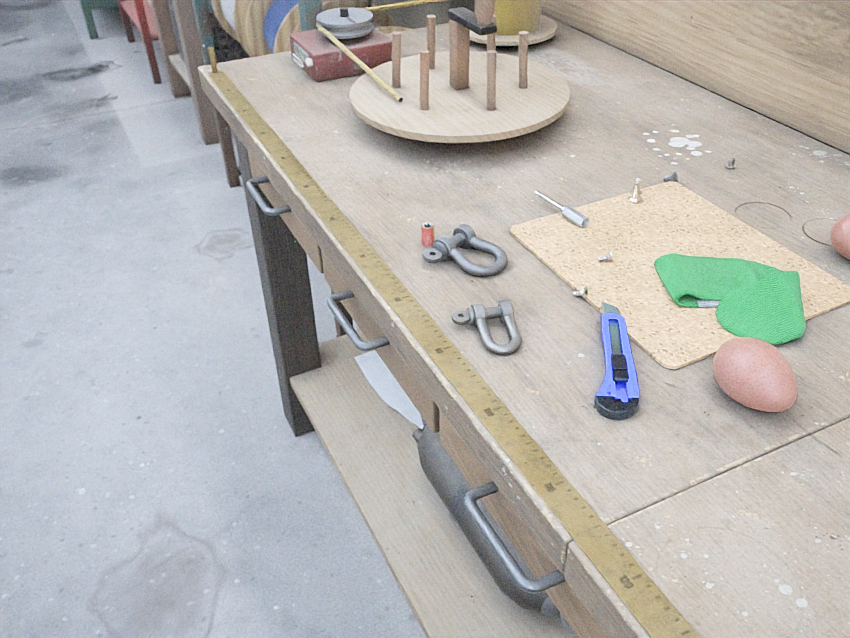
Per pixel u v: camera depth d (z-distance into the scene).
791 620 0.557
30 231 2.781
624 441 0.694
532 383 0.757
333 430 1.699
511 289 0.882
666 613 0.561
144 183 3.056
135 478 1.862
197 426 1.994
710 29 1.290
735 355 0.703
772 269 0.883
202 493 1.821
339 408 1.753
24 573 1.663
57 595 1.619
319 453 1.911
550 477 0.661
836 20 1.088
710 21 1.285
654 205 1.015
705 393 0.741
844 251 0.891
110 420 2.019
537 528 0.655
